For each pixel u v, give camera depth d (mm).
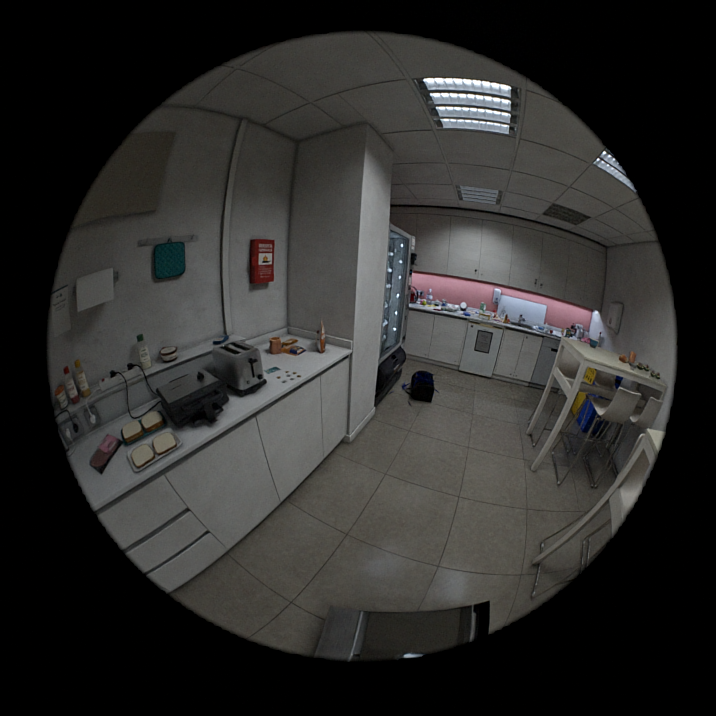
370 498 1368
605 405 1113
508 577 614
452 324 3268
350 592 695
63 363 312
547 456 1572
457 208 3187
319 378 1345
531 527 929
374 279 1683
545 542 752
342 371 1589
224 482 774
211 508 693
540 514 1006
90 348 497
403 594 676
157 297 843
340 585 737
